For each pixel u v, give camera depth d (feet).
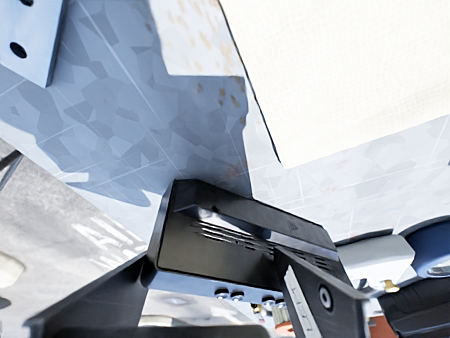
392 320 0.990
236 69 0.274
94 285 0.194
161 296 9.708
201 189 0.389
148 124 0.327
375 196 0.480
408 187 0.461
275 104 0.289
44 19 0.219
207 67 0.271
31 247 5.986
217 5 0.225
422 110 0.292
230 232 0.387
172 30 0.242
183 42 0.250
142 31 0.241
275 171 0.411
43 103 0.297
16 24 0.221
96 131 0.333
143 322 11.822
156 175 0.407
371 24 0.230
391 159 0.399
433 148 0.383
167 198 0.376
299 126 0.317
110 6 0.224
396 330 0.969
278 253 0.364
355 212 0.524
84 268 7.155
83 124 0.323
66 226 5.281
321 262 0.478
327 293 0.203
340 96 0.289
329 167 0.408
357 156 0.390
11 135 0.333
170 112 0.314
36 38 0.230
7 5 0.210
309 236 0.482
